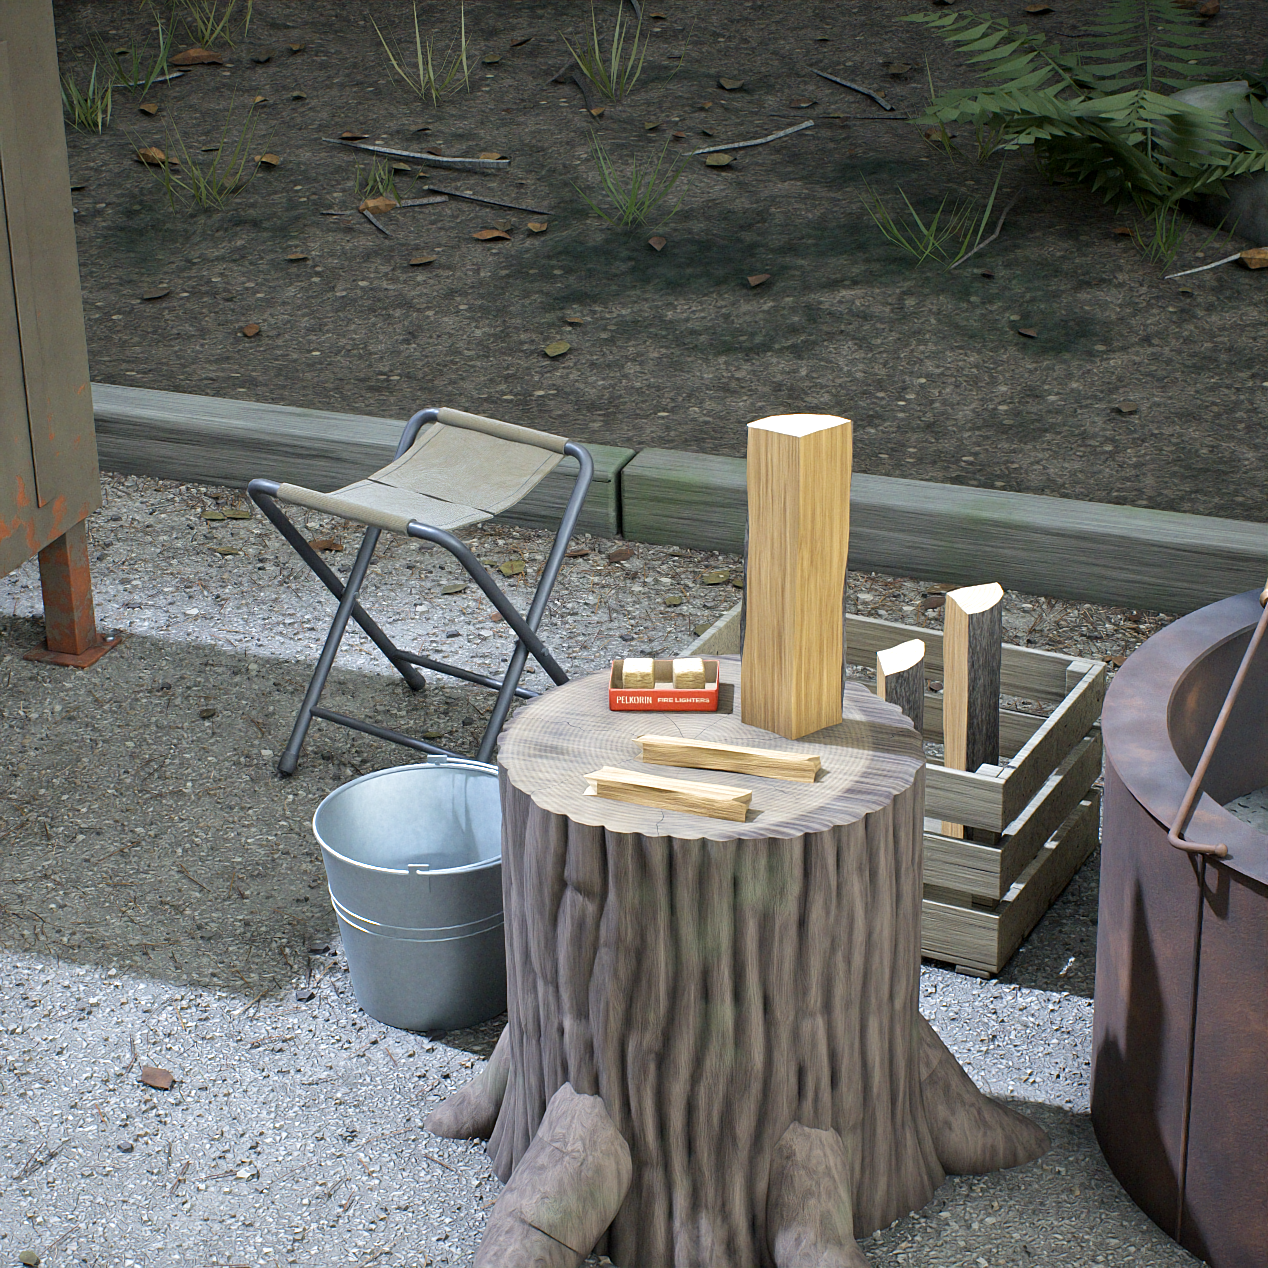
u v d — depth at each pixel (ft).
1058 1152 10.459
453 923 10.966
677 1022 9.575
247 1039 11.202
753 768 9.619
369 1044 11.154
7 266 12.993
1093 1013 11.234
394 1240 10.097
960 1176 10.348
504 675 13.850
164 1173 10.464
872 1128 9.905
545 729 9.938
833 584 9.688
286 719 13.505
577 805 9.474
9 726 13.494
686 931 9.428
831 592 9.696
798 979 9.522
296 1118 10.741
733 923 9.412
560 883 9.576
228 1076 10.987
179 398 16.068
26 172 13.032
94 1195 10.359
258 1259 10.022
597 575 14.806
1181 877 9.519
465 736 13.321
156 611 14.547
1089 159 18.285
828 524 9.582
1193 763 10.699
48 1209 10.293
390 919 10.967
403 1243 10.082
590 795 9.525
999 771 11.165
